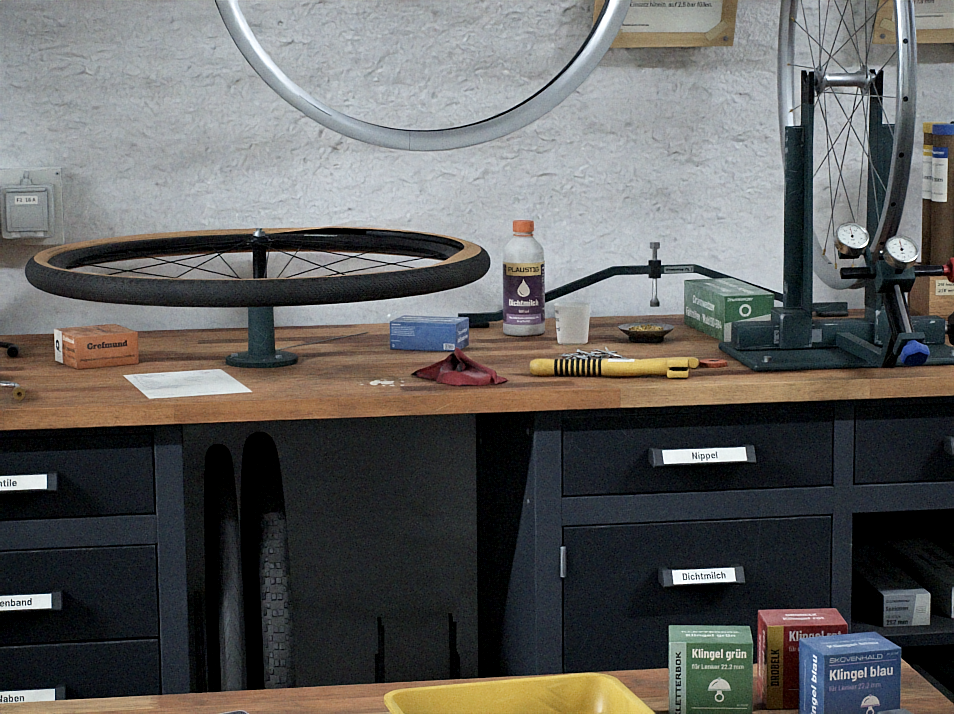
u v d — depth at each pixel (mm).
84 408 3292
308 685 4190
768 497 3492
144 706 1941
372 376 3514
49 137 3899
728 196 4128
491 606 3897
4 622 3354
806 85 3600
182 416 3314
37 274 3464
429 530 4183
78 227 3961
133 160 3938
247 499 3953
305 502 4148
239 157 3971
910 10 3315
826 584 3527
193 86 3907
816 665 1838
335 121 3442
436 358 3672
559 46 3961
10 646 3363
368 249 3879
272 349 3638
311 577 4168
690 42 3958
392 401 3355
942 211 3973
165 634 3389
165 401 3325
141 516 3359
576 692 1893
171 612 3385
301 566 4162
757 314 3805
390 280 3351
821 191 4150
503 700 1878
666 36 3946
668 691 1915
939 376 3470
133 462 3346
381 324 4031
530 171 4058
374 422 4132
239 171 3983
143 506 3358
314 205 4015
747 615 3516
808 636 1908
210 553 4005
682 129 4070
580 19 3947
